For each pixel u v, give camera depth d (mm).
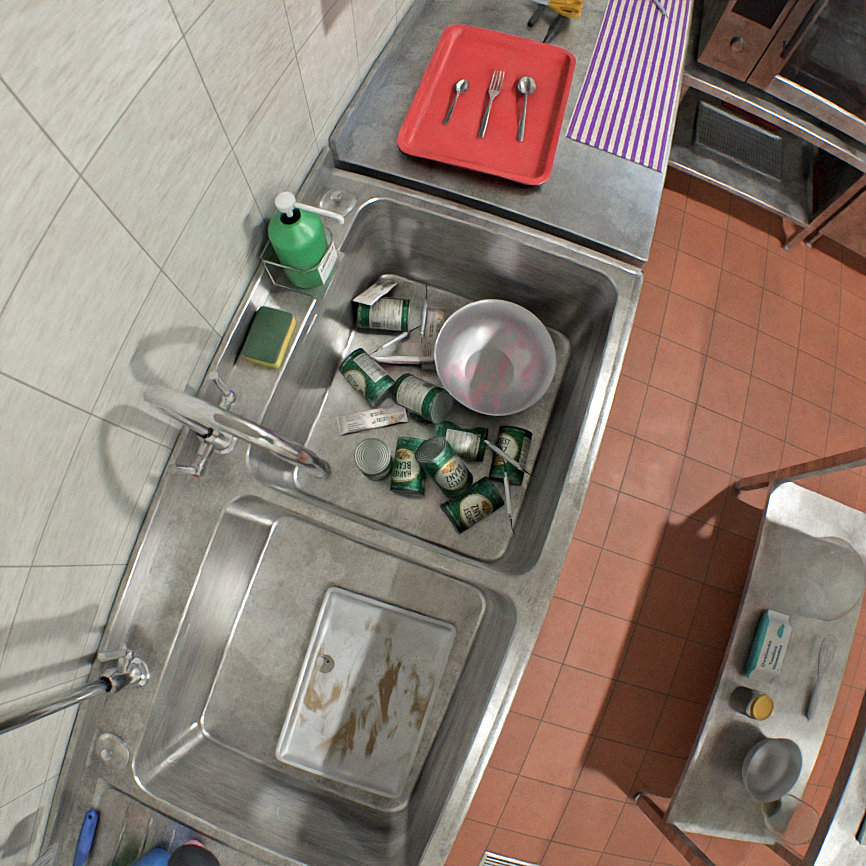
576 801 1547
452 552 1067
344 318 1153
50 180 410
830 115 1323
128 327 617
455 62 1077
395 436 1187
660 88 1071
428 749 1042
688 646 1656
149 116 498
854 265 1977
